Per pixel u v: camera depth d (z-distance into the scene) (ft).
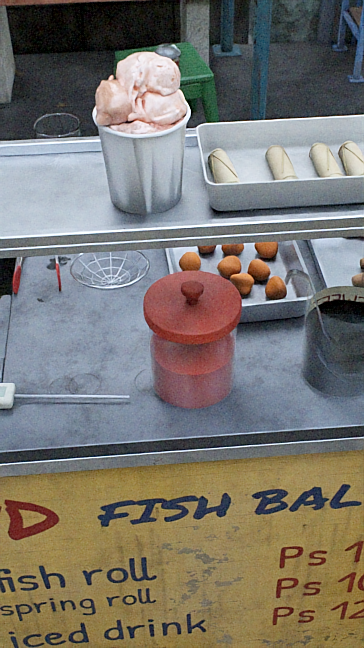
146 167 2.644
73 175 2.975
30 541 3.800
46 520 3.696
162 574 4.092
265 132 3.012
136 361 3.656
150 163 2.635
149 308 3.232
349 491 3.743
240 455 3.433
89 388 3.538
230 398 3.484
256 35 9.031
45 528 3.737
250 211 2.793
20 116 10.876
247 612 4.426
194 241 2.696
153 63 2.565
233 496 3.694
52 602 4.182
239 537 3.925
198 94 9.667
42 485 3.522
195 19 10.575
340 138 3.049
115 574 4.055
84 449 3.321
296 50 12.267
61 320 3.864
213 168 2.900
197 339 3.135
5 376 3.598
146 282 4.064
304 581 4.254
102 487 3.568
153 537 3.863
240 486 3.647
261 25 8.931
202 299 3.268
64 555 3.903
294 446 3.423
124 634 4.476
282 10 12.158
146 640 4.543
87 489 3.568
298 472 3.613
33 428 3.375
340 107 10.945
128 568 4.028
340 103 11.028
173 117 2.599
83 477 3.509
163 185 2.718
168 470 3.525
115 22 12.069
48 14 11.909
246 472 3.581
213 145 3.024
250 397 3.487
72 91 11.386
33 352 3.707
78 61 12.086
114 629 4.426
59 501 3.610
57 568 3.974
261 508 3.774
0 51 10.649
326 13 12.077
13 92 11.384
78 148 3.082
